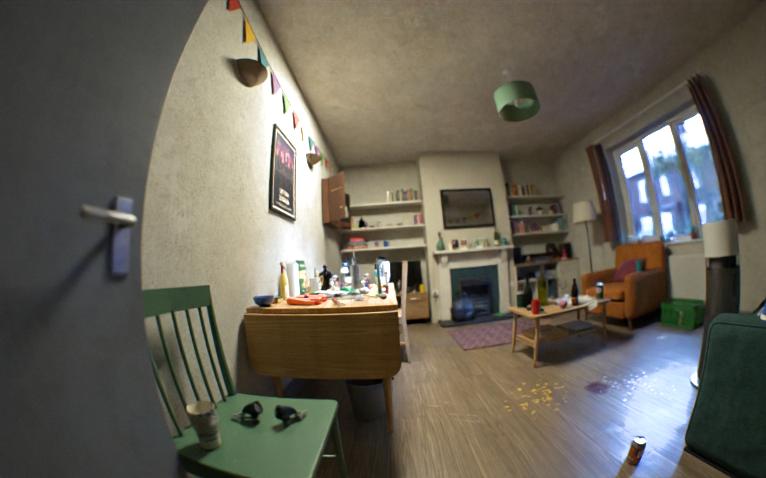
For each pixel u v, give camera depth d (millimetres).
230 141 1081
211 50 810
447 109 2713
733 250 487
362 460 910
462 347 2395
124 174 345
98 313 268
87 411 181
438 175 3871
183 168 760
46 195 169
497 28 1458
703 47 673
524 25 1372
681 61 1003
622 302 1835
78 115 208
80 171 236
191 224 815
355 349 1080
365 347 1079
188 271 782
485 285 3777
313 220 2564
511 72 1976
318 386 1739
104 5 164
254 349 1090
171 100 644
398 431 1140
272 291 1507
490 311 3578
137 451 247
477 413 1213
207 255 907
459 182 3852
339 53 1767
